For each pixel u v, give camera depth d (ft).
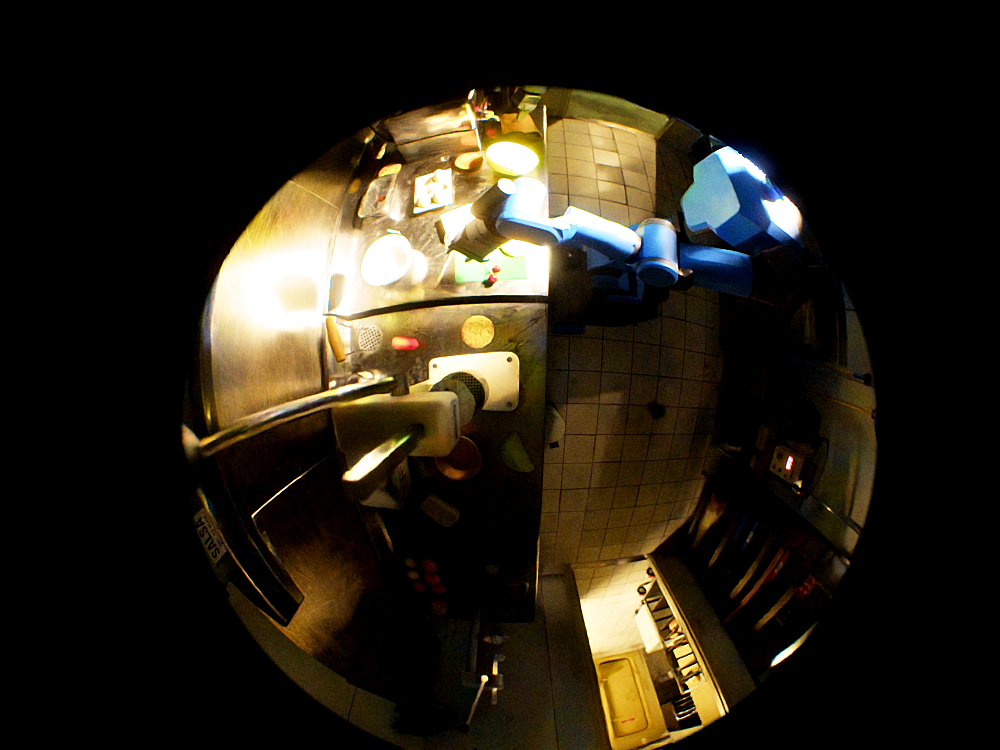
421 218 1.609
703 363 5.003
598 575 7.125
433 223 1.645
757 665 1.788
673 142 2.398
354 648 1.415
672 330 4.750
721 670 2.284
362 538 2.274
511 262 1.837
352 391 0.625
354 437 0.819
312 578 1.293
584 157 3.180
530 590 3.143
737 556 4.331
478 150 1.304
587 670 3.397
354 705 0.800
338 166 0.754
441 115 0.633
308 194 0.686
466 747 1.380
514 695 2.841
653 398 5.256
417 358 2.079
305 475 1.504
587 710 2.372
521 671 3.465
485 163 1.404
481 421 2.298
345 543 1.934
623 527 6.442
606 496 6.042
